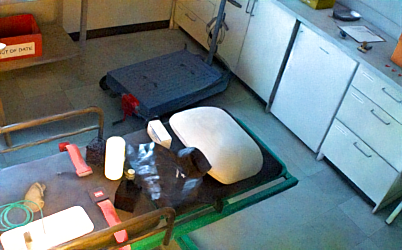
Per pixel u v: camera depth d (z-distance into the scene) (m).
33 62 3.061
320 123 3.059
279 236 2.549
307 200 2.831
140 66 3.368
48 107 3.050
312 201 2.833
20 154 2.642
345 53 2.740
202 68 3.522
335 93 2.880
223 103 3.510
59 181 1.608
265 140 3.243
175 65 3.478
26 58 3.084
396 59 2.627
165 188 1.668
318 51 2.912
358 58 2.607
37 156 2.661
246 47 3.494
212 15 3.756
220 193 1.738
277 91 3.350
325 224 2.691
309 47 2.970
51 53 3.197
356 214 2.812
